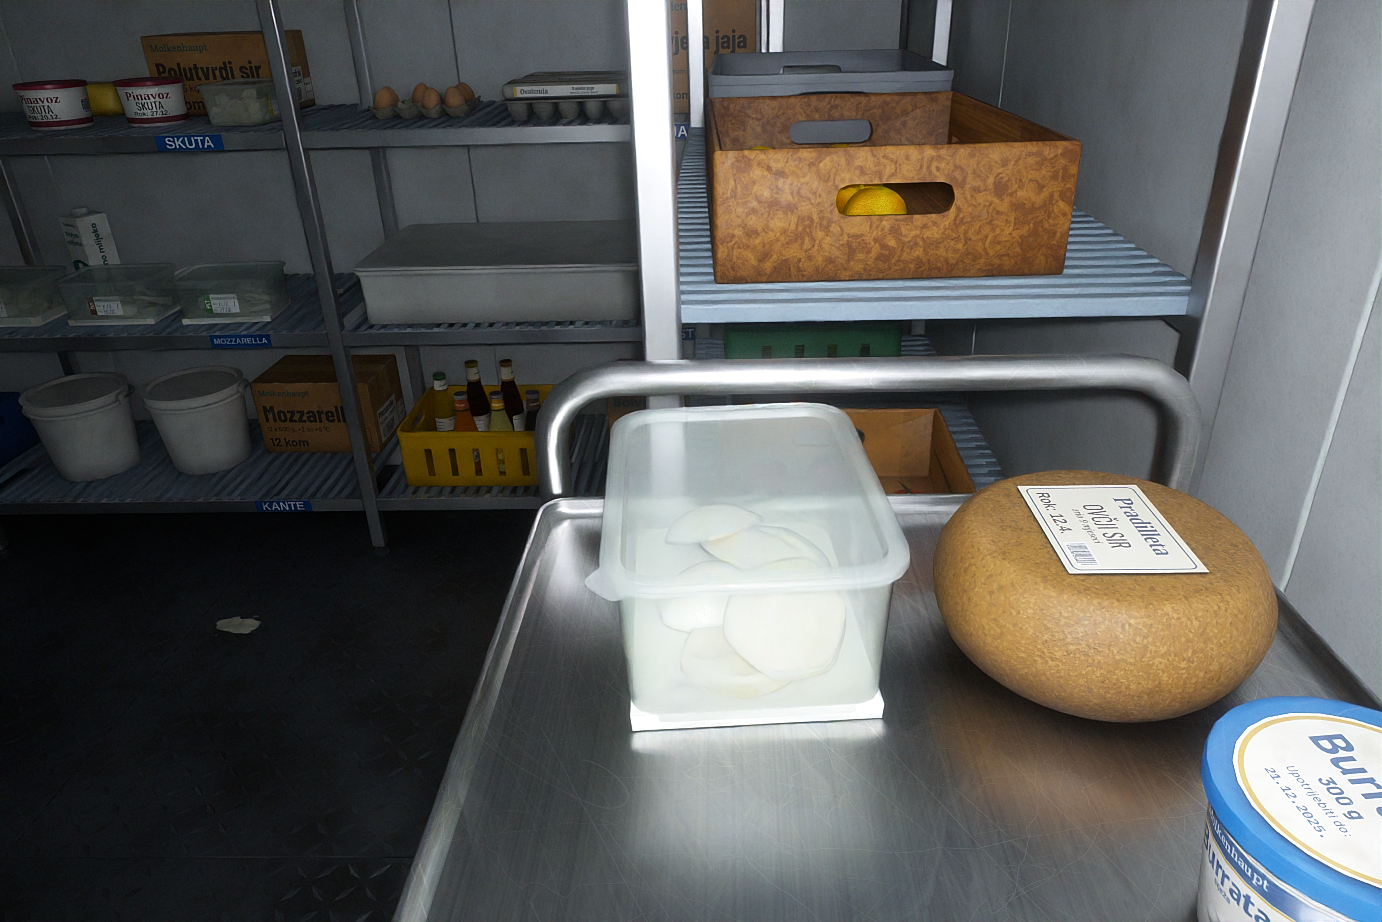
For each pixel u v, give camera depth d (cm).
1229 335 72.2
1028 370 64.5
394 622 198.8
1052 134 80.5
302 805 154.6
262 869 143.5
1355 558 62.1
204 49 198.0
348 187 230.9
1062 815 43.6
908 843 42.4
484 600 205.2
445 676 182.8
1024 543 50.7
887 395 160.5
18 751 167.3
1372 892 30.0
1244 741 36.1
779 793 45.2
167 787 158.9
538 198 231.1
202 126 189.8
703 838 42.9
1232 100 67.0
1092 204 106.2
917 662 53.6
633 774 46.5
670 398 75.6
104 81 211.6
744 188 76.9
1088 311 75.2
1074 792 44.8
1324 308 65.0
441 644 191.7
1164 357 89.0
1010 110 136.4
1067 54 113.4
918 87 114.4
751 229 78.4
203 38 197.1
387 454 235.3
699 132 163.4
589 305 196.8
